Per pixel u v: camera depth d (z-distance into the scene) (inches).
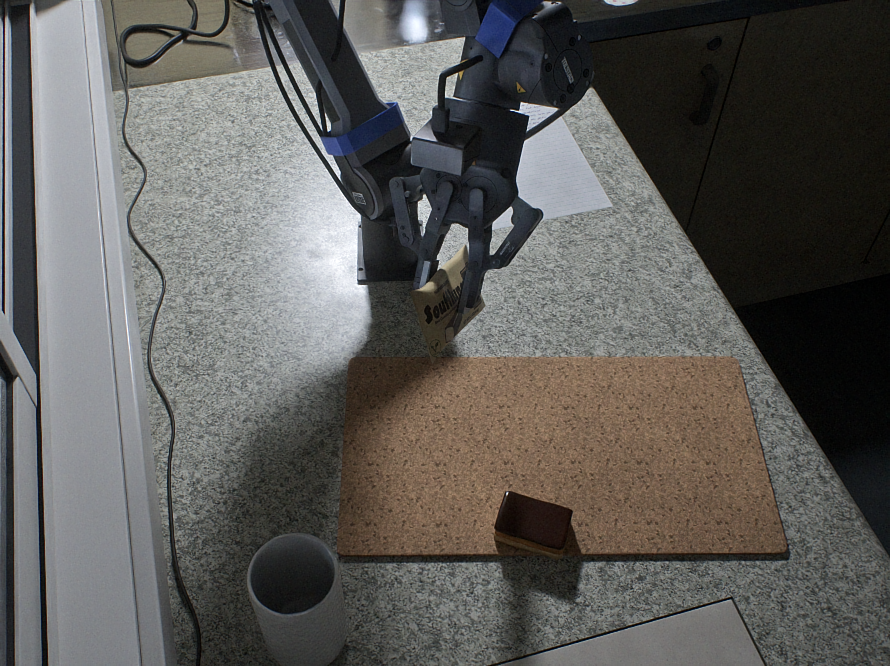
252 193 46.57
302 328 41.22
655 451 37.32
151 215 45.50
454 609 33.28
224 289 42.58
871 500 76.86
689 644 32.61
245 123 49.95
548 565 34.38
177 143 48.86
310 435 37.75
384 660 32.11
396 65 53.36
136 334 36.89
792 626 33.07
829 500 36.23
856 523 35.64
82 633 27.72
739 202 75.02
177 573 33.75
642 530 35.14
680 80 63.58
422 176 31.76
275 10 37.94
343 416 38.35
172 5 57.53
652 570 34.32
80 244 37.65
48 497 29.89
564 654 32.33
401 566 34.28
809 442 37.90
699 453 37.29
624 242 44.80
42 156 40.93
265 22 38.29
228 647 32.32
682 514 35.58
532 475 36.55
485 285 42.95
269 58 38.73
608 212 46.07
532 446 37.38
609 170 48.01
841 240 82.88
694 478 36.57
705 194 73.13
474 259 31.58
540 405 38.63
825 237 81.87
